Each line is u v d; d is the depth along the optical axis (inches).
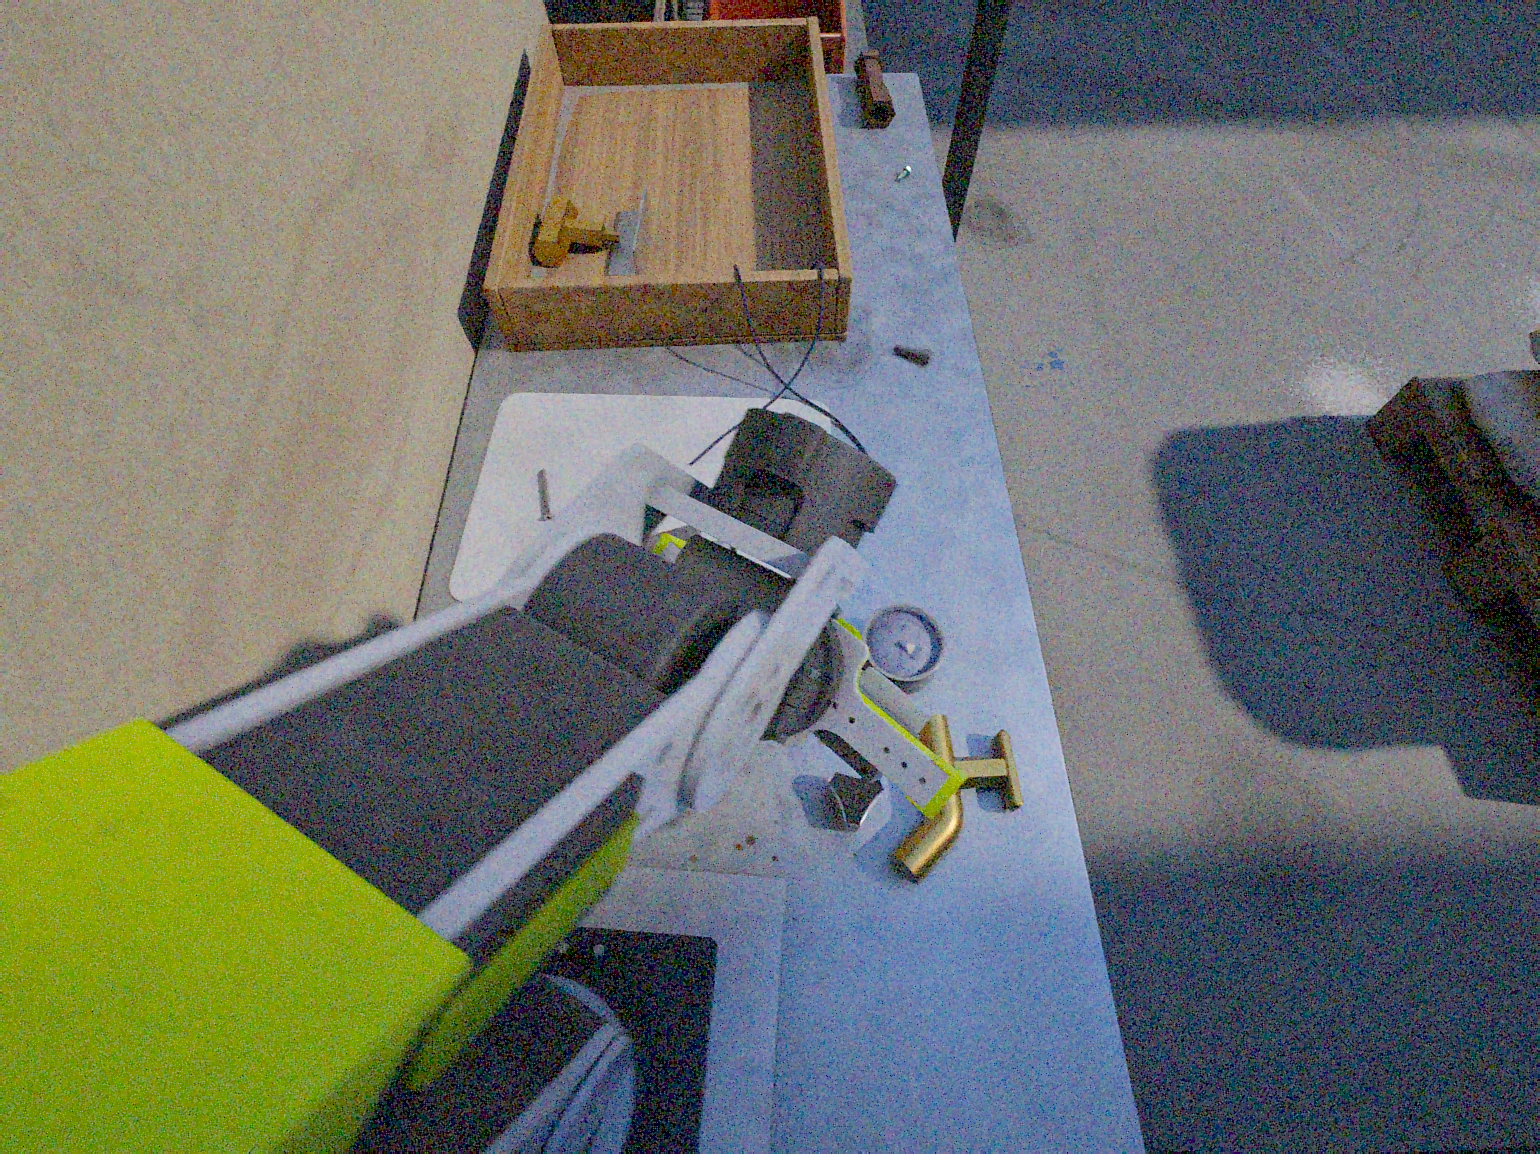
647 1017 15.21
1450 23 93.61
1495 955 42.95
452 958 3.99
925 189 30.46
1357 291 70.01
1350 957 42.93
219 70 14.14
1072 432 61.86
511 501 22.90
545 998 10.84
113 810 4.11
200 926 3.74
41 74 10.62
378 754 5.17
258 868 4.08
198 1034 3.35
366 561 18.95
